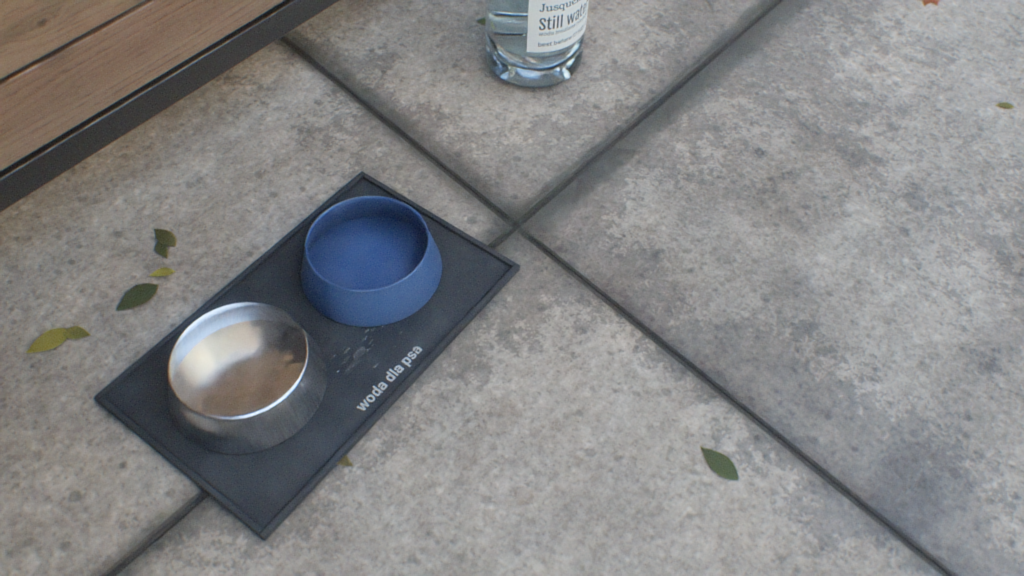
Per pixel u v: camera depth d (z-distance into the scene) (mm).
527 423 1044
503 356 1099
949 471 1022
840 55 1473
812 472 1016
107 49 1007
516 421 1045
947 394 1084
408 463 1009
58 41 954
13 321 1109
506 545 954
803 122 1372
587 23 1506
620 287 1169
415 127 1341
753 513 984
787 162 1318
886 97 1413
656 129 1353
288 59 1427
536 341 1114
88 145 1050
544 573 937
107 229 1203
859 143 1347
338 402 1048
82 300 1132
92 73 1008
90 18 970
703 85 1418
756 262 1201
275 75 1403
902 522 983
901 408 1070
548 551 952
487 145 1322
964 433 1052
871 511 993
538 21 1290
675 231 1230
